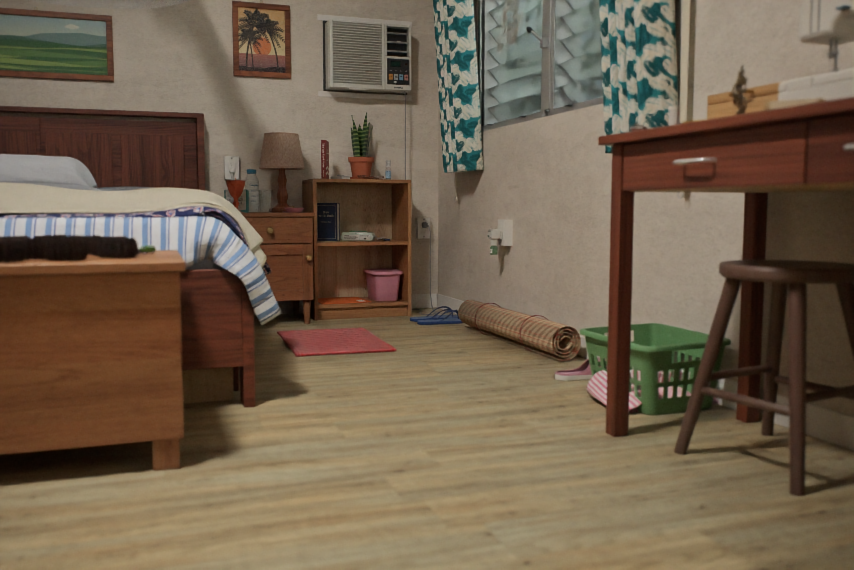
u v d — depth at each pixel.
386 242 4.140
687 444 1.847
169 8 3.985
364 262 4.412
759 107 1.870
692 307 2.438
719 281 2.318
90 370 1.664
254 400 2.290
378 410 2.252
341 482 1.661
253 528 1.423
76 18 3.833
